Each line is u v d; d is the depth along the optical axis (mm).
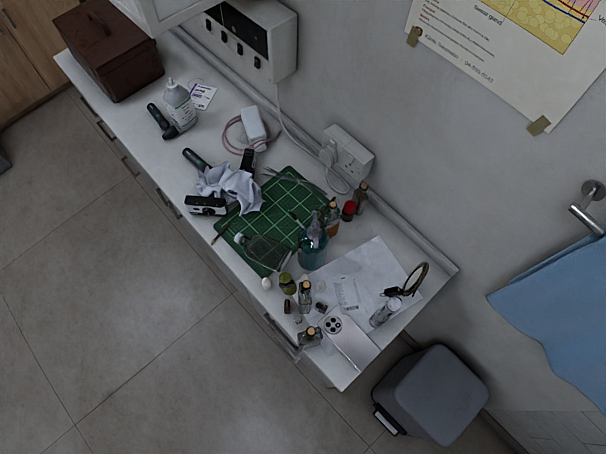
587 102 461
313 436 1497
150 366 1597
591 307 581
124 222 1885
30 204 1919
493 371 1189
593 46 408
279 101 1150
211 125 1202
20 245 1818
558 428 1072
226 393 1561
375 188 1049
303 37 853
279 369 1608
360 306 965
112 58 1103
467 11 512
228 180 1023
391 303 814
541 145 563
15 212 1897
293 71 948
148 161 1141
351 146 954
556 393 964
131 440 1466
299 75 972
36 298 1705
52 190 1958
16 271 1758
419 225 995
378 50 705
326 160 1000
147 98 1250
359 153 946
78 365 1585
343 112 931
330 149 982
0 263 1773
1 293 1709
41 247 1816
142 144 1167
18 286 1726
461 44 557
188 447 1465
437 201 869
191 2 634
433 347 1255
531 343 920
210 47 1272
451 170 766
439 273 1008
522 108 546
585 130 488
